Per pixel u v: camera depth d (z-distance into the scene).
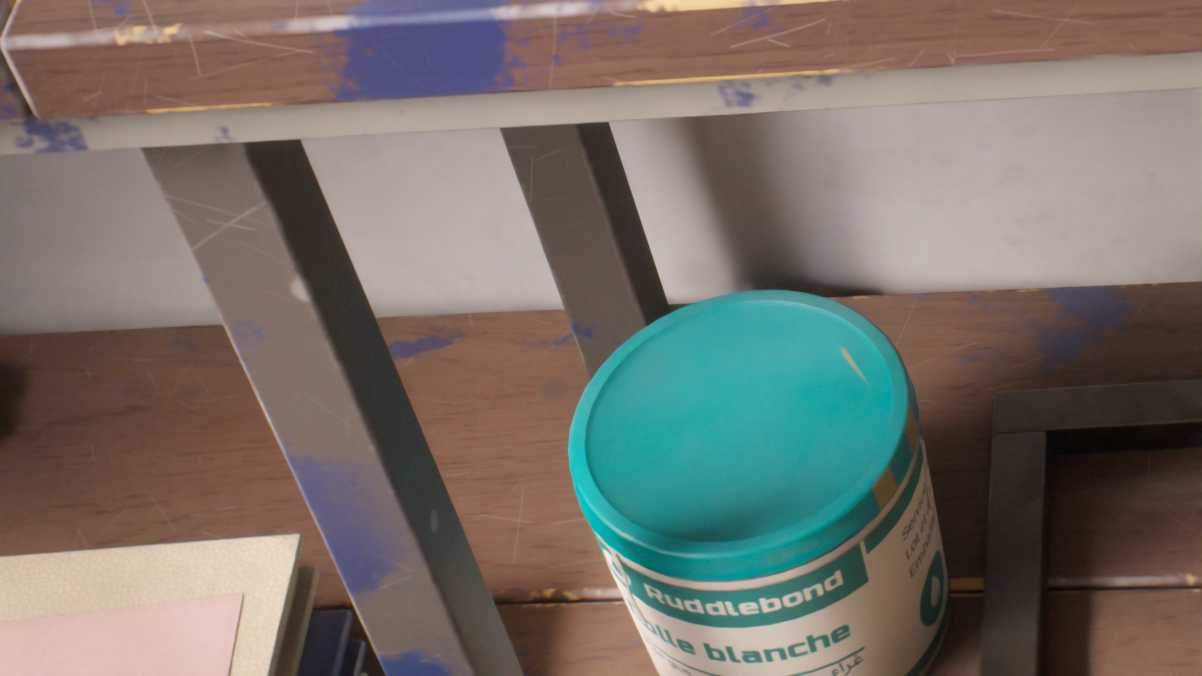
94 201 1.335
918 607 1.123
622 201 1.222
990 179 1.265
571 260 1.224
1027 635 1.131
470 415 1.277
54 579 1.152
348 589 1.010
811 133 1.259
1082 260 1.291
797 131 1.259
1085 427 1.193
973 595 1.168
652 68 0.794
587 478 1.094
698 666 1.113
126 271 1.363
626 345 1.133
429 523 0.999
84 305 1.381
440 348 1.306
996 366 1.243
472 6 0.791
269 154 0.890
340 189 1.313
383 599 1.011
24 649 1.131
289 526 1.255
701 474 1.087
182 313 1.378
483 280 1.341
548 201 1.202
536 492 1.243
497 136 1.280
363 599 1.012
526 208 1.308
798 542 1.059
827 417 1.094
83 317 1.387
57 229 1.349
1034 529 1.163
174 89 0.819
